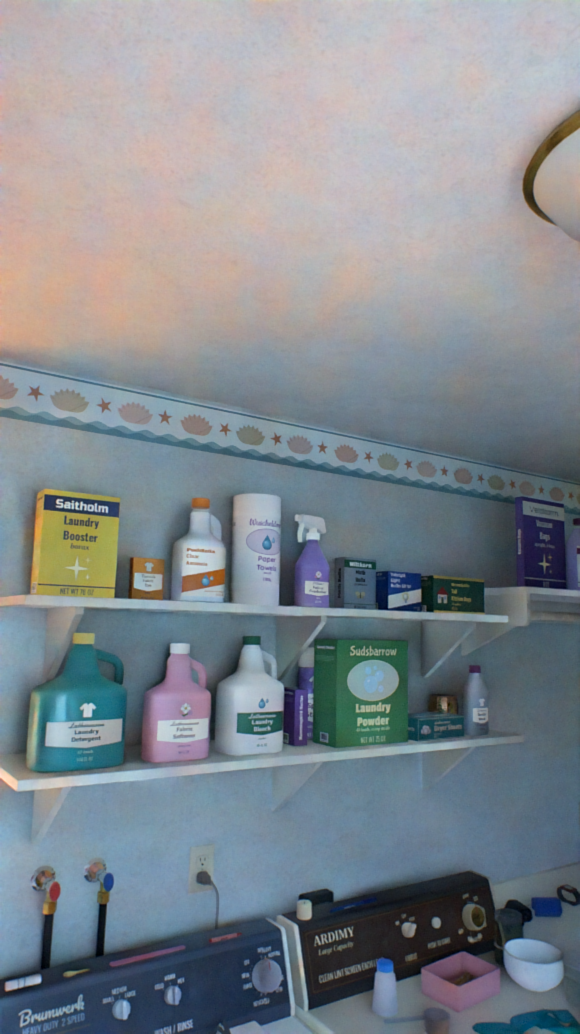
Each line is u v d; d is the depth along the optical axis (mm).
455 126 904
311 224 1130
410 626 2338
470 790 2405
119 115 898
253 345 1617
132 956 1595
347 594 1934
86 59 810
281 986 1703
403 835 2228
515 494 2696
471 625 2181
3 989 1438
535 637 2671
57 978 1488
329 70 818
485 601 2357
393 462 2374
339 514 2227
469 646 2395
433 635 2310
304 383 1858
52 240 1194
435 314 1438
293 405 2042
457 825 2356
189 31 769
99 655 1556
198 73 827
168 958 1599
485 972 1863
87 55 805
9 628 1660
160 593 1639
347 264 1250
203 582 1702
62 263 1269
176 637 1885
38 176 1024
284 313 1450
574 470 2763
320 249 1203
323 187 1035
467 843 2372
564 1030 1630
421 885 2085
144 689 1822
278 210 1094
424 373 1767
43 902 1637
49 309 1456
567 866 2606
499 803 2473
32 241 1199
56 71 829
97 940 1627
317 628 1893
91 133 932
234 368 1762
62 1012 1451
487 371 1744
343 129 914
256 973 1662
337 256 1224
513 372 1746
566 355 1633
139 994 1538
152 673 1838
